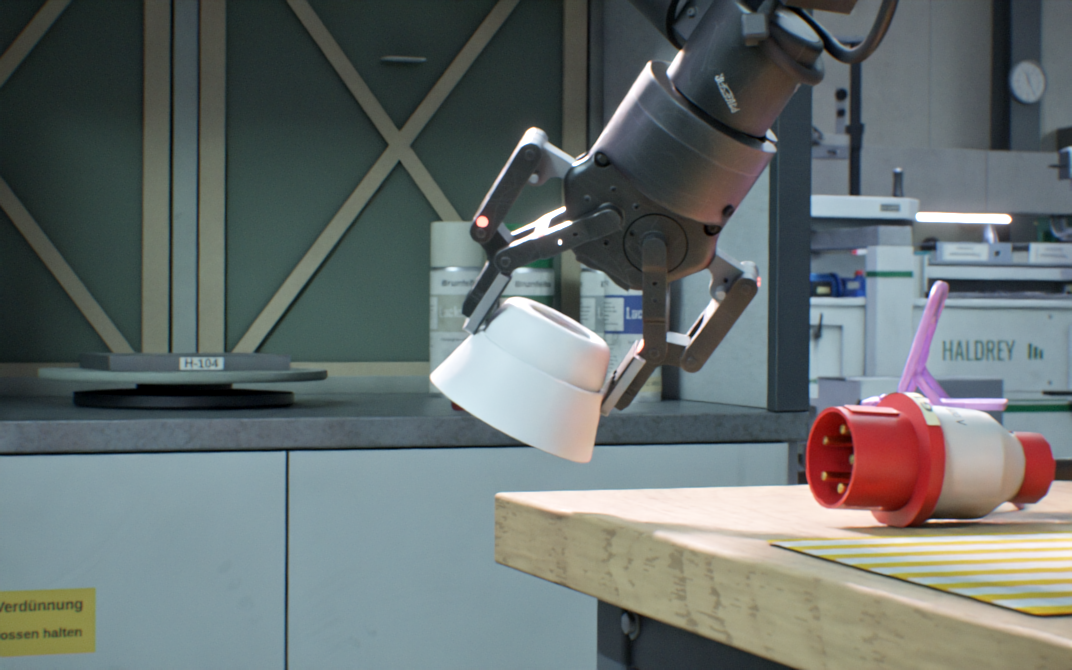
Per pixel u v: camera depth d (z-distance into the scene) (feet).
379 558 6.612
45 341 7.969
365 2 8.386
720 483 7.018
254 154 8.238
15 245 7.926
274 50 8.261
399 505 6.633
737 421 7.030
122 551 6.334
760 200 7.333
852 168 38.375
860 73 38.383
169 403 6.867
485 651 6.738
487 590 6.738
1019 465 3.320
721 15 3.204
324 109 8.333
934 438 3.220
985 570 2.680
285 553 6.558
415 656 6.657
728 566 2.909
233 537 6.451
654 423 6.926
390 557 6.625
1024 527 3.287
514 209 8.615
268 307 8.244
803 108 7.094
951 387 22.610
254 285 8.244
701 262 3.372
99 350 8.039
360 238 8.391
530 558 3.664
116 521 6.327
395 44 8.431
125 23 8.059
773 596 2.779
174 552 6.388
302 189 8.306
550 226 3.419
